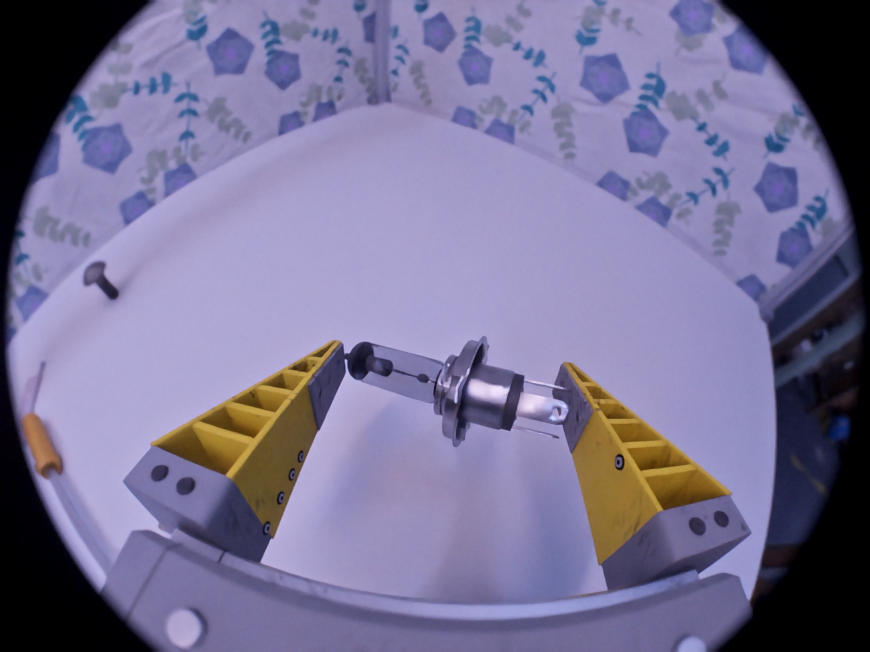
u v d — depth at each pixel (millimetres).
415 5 314
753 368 228
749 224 252
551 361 209
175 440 54
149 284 209
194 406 161
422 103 456
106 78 129
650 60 215
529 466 167
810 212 175
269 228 259
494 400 96
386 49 397
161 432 146
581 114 323
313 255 244
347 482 152
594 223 319
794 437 1042
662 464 66
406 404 182
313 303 216
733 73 158
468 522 146
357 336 205
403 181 320
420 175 331
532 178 359
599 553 60
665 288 274
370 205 289
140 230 250
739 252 283
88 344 165
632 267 284
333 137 382
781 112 142
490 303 233
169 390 163
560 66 290
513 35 289
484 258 260
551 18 245
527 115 371
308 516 138
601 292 255
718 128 214
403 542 137
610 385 202
